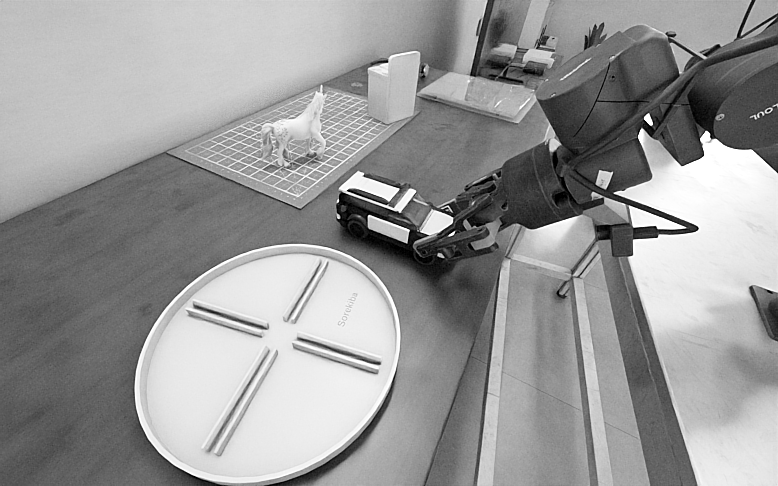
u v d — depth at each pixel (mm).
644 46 190
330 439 238
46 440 237
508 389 1023
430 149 611
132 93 491
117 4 437
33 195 432
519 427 943
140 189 465
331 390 263
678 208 461
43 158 427
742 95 186
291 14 702
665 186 505
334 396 260
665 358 284
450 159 587
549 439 924
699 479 219
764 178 544
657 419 270
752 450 234
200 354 279
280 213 445
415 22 1241
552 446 912
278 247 364
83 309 318
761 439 240
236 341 290
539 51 2287
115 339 297
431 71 989
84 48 423
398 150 600
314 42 796
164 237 397
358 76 909
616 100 206
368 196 370
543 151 264
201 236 402
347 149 586
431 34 1420
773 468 226
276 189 481
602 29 2912
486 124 715
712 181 526
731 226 437
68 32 405
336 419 248
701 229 427
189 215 430
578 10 2991
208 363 273
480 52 1161
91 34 424
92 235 392
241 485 214
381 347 294
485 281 376
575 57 236
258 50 661
